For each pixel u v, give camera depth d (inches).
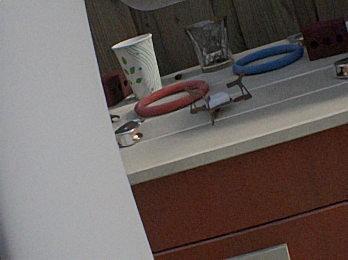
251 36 48.05
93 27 48.59
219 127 28.41
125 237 7.67
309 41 34.49
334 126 25.19
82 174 7.12
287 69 34.99
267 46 43.99
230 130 27.40
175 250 29.15
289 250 28.74
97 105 7.80
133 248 7.82
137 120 33.54
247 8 47.27
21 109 6.58
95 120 7.63
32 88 6.70
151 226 28.73
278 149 26.94
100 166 7.50
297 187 27.54
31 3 6.79
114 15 48.14
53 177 6.75
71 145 7.05
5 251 6.43
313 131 25.29
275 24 47.57
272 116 27.31
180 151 26.89
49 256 6.52
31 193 6.53
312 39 34.39
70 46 7.32
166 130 31.05
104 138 7.79
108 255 7.21
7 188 6.41
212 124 28.95
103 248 7.16
